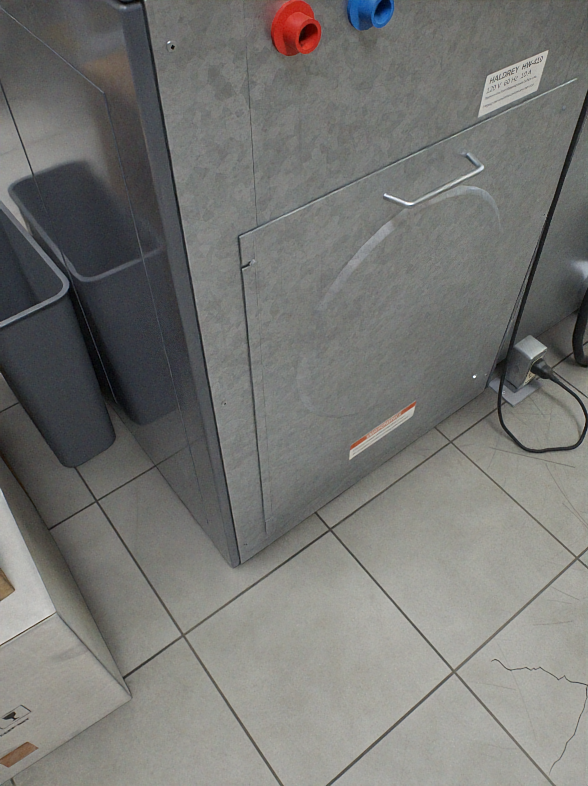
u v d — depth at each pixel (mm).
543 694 1049
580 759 989
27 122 765
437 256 877
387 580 1172
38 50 598
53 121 674
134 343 885
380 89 622
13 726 854
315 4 514
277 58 524
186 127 512
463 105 720
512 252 1042
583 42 791
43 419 1170
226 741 1008
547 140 882
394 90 635
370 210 730
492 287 1080
